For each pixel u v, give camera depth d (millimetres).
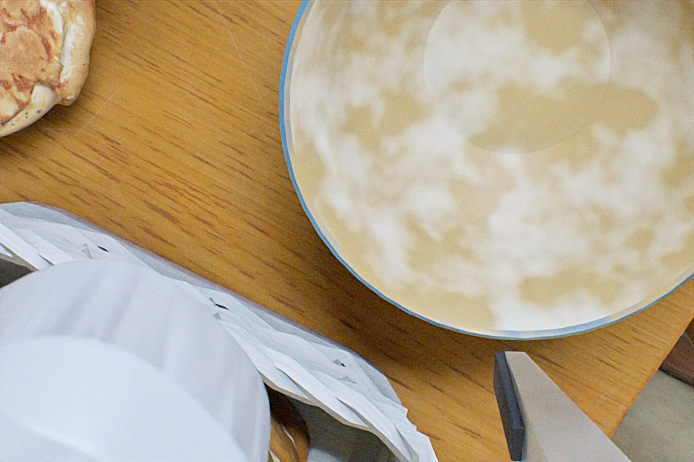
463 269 442
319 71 418
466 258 446
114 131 476
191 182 481
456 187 458
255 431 97
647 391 1157
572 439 229
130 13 460
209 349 98
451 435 510
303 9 392
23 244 425
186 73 466
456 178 458
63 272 100
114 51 465
